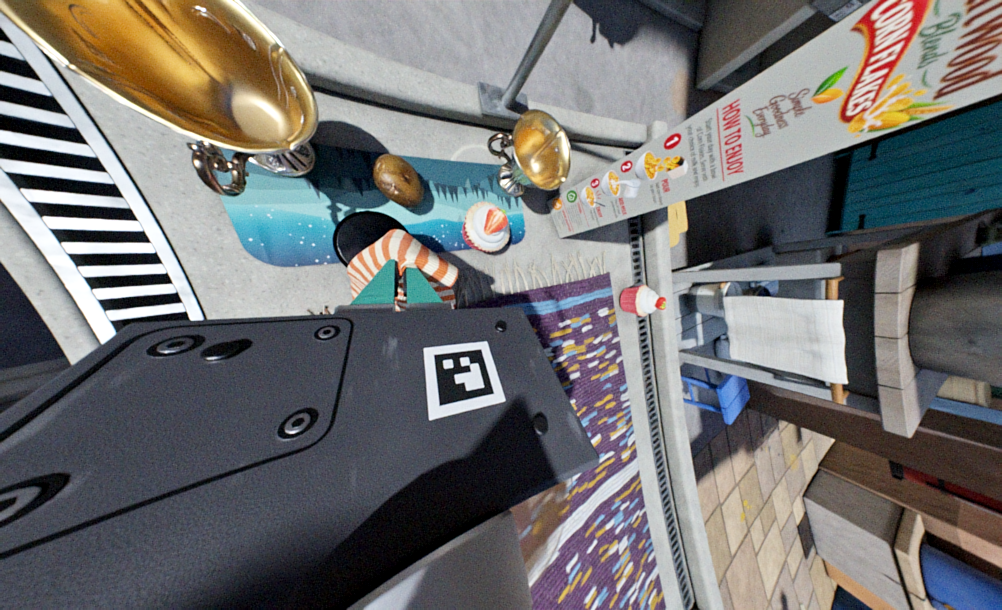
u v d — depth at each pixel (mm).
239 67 194
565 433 83
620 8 1225
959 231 1063
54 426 58
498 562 52
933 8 150
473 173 332
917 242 842
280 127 211
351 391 73
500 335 109
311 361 76
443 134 311
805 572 2696
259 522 52
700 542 601
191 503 53
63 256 198
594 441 471
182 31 179
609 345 485
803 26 1732
